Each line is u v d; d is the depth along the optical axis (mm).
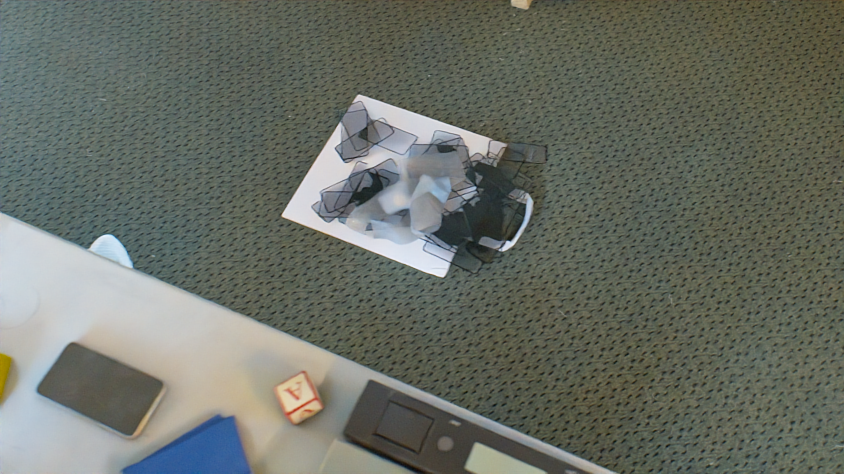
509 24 2402
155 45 2409
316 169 2133
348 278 1970
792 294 1904
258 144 2198
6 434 1059
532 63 2317
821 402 1765
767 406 1764
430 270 1965
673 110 2208
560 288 1934
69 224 2083
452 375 1828
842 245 1968
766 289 1913
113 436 1052
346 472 973
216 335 1123
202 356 1107
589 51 2333
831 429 1733
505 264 1974
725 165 2105
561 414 1772
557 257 1979
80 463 1035
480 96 2259
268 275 1982
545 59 2323
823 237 1982
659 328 1871
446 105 2246
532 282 1945
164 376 1094
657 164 2115
